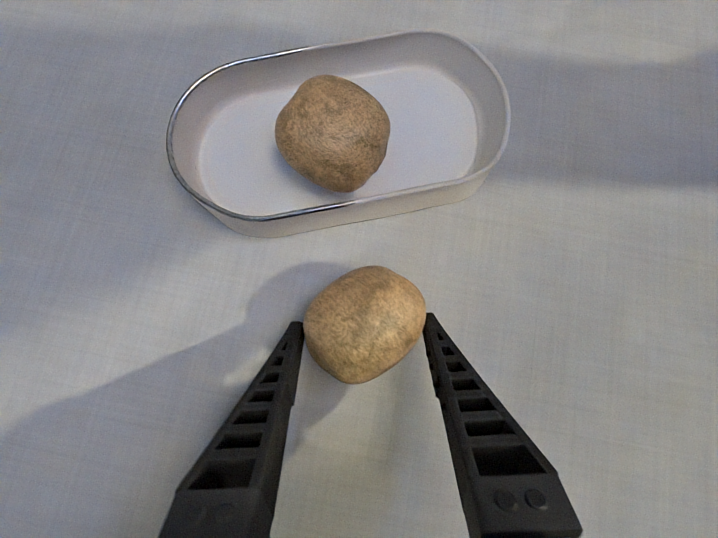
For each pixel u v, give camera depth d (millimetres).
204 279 174
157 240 177
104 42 200
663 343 172
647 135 196
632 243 183
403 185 182
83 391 162
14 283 171
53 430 158
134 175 184
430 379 167
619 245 182
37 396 161
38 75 195
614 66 205
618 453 162
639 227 185
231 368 166
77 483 154
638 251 182
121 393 162
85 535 150
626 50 207
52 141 187
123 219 179
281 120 151
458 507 156
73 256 175
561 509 82
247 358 167
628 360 170
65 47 199
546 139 194
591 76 203
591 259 180
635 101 200
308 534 152
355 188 164
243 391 164
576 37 208
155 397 162
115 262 175
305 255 177
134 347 166
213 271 175
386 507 155
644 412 166
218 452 102
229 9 207
